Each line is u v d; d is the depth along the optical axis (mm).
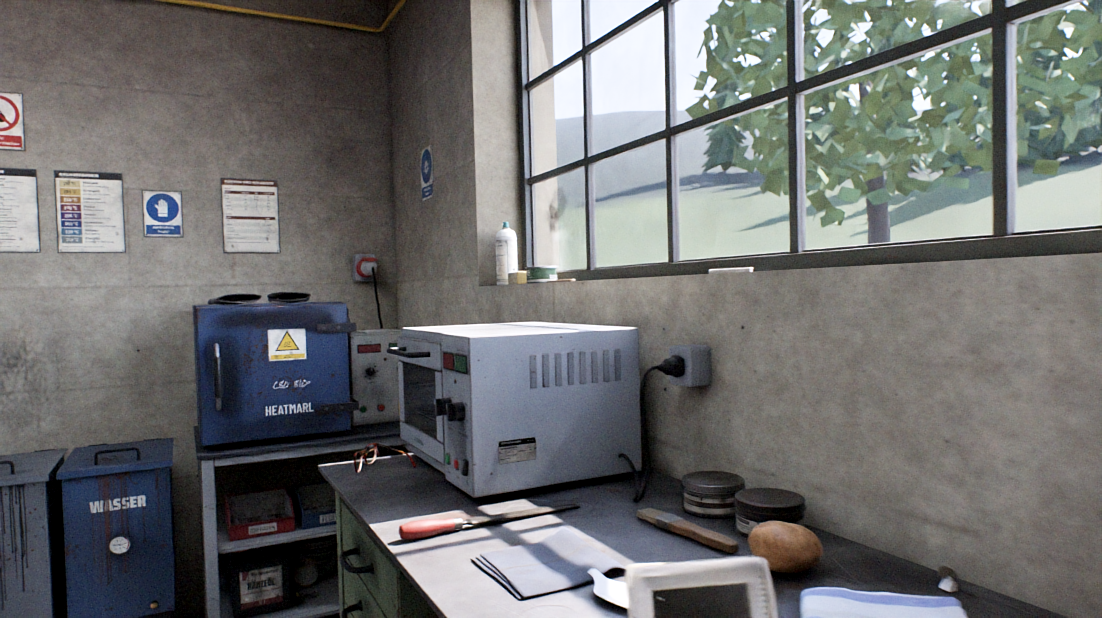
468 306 2442
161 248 2810
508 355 1282
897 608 786
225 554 2730
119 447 2595
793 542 898
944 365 924
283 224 3014
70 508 2251
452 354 1320
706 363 1325
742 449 1265
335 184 3108
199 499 2841
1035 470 829
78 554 2263
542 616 827
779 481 1189
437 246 2710
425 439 1494
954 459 916
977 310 883
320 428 2488
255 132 2958
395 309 3239
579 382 1350
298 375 2451
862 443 1040
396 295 3240
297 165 3036
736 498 1088
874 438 1022
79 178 2680
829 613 784
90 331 2707
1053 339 807
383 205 3205
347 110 3126
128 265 2760
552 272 2078
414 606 1159
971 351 891
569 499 1291
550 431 1323
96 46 2700
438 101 2636
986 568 885
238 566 2447
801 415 1141
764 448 1217
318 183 3076
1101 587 774
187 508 2868
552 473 1327
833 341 1079
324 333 2488
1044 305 814
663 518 1115
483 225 2354
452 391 1332
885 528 1011
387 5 3197
